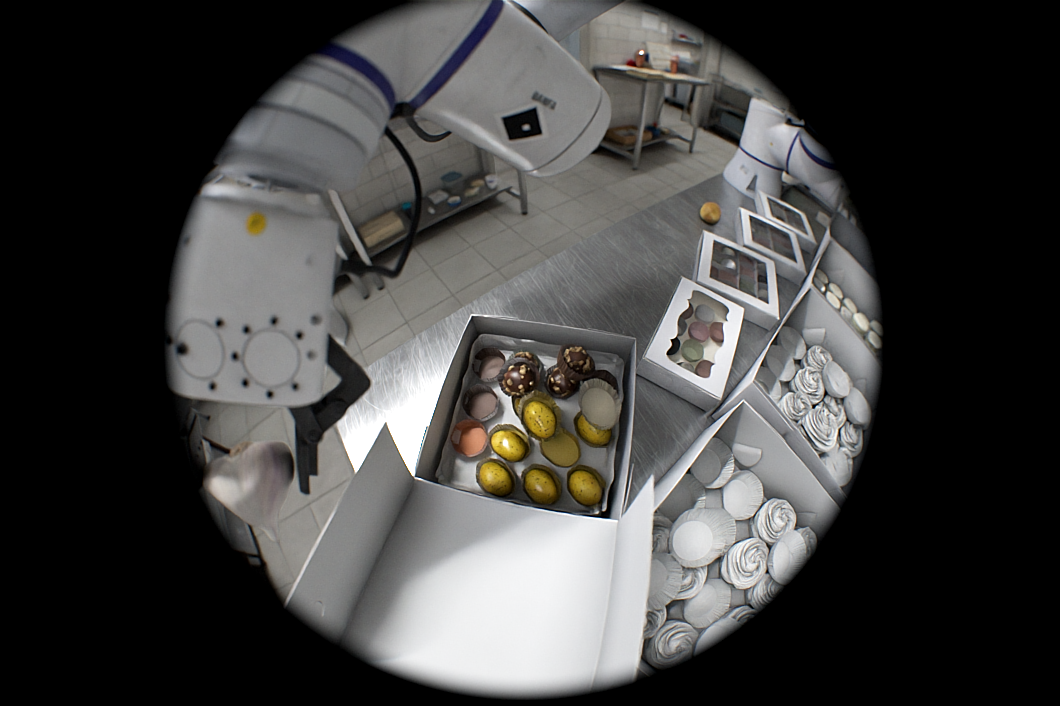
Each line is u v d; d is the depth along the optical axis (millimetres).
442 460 309
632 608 125
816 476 225
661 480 315
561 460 318
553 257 547
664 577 233
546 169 208
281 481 134
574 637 152
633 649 96
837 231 535
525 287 510
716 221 578
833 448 264
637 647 93
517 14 110
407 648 136
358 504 171
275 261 105
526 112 154
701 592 243
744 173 658
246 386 109
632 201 2185
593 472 307
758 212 623
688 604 237
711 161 2717
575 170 2492
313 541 998
